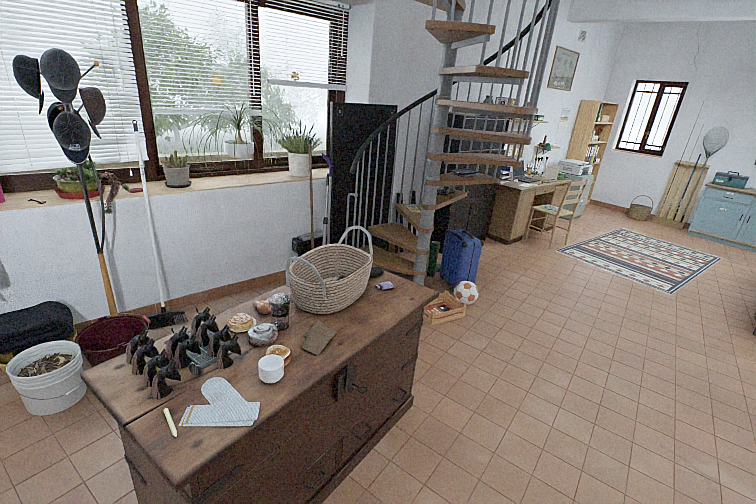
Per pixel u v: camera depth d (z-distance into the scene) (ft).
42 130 7.912
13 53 7.225
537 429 7.253
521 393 8.117
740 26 17.966
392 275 7.037
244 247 10.672
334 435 5.406
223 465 3.754
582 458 6.730
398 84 12.254
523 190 15.335
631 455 6.867
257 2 9.978
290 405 4.106
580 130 21.262
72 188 7.829
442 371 8.564
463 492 5.978
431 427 7.100
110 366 4.324
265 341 4.843
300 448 4.790
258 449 4.122
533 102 8.593
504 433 7.108
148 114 9.127
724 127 19.115
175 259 9.533
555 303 11.919
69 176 7.966
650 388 8.585
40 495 5.405
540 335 10.202
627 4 15.887
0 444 6.066
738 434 7.520
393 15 11.235
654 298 12.785
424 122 13.622
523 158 19.080
